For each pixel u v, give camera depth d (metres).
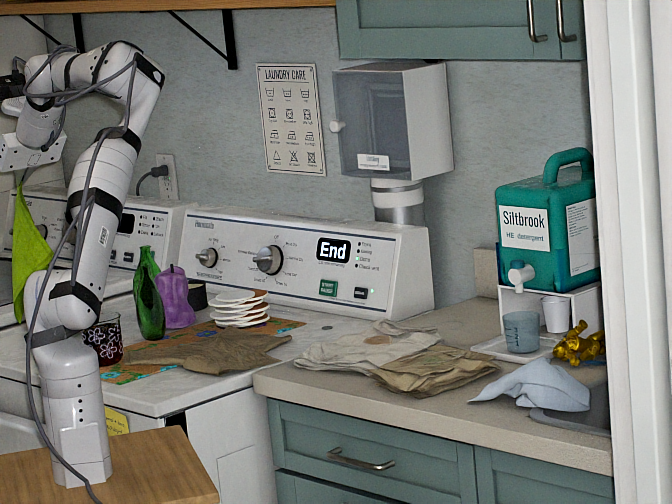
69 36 4.299
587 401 2.665
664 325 1.921
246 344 3.180
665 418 1.939
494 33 2.782
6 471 2.660
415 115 3.297
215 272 3.638
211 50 3.885
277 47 3.712
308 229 3.434
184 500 2.458
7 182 4.338
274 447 3.030
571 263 2.909
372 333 3.099
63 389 2.525
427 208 3.473
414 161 3.307
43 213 4.147
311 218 3.488
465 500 2.688
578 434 2.502
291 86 3.698
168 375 3.039
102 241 2.558
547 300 3.093
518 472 2.586
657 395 1.924
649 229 1.885
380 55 2.991
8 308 3.564
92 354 2.548
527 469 2.570
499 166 3.299
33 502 2.505
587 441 2.467
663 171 1.871
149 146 4.146
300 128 3.706
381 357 2.931
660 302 1.912
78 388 2.528
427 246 3.292
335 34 3.565
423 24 2.907
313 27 3.611
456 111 3.353
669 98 1.844
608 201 1.938
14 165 3.167
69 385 2.524
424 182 3.463
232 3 3.372
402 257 3.247
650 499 1.955
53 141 3.116
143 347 3.238
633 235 1.890
